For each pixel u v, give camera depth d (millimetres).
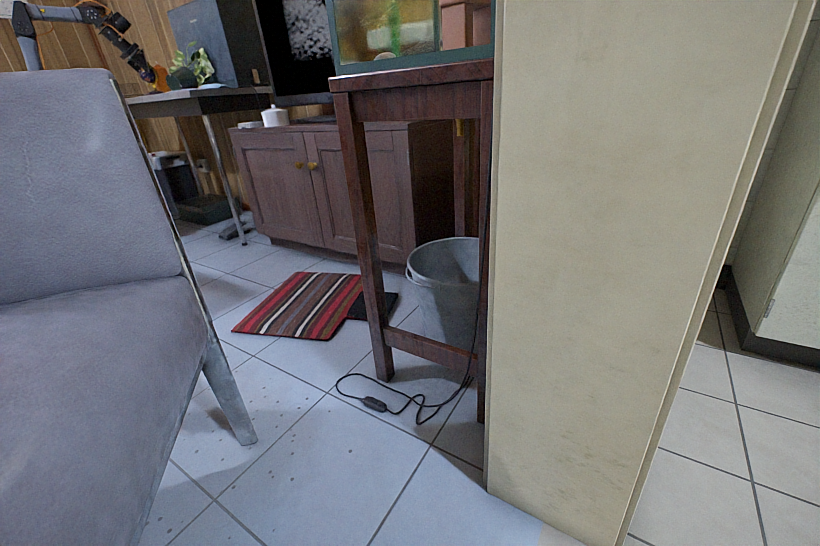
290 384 935
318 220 1495
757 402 780
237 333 1161
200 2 1586
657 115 298
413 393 876
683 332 358
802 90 878
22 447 276
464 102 520
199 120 2366
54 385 326
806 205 729
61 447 295
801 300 776
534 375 481
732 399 792
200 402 901
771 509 592
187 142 2554
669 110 293
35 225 435
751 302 911
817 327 780
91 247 477
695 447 698
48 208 438
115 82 470
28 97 423
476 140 1113
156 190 532
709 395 806
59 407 314
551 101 335
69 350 361
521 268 424
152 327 458
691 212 313
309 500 661
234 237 1984
